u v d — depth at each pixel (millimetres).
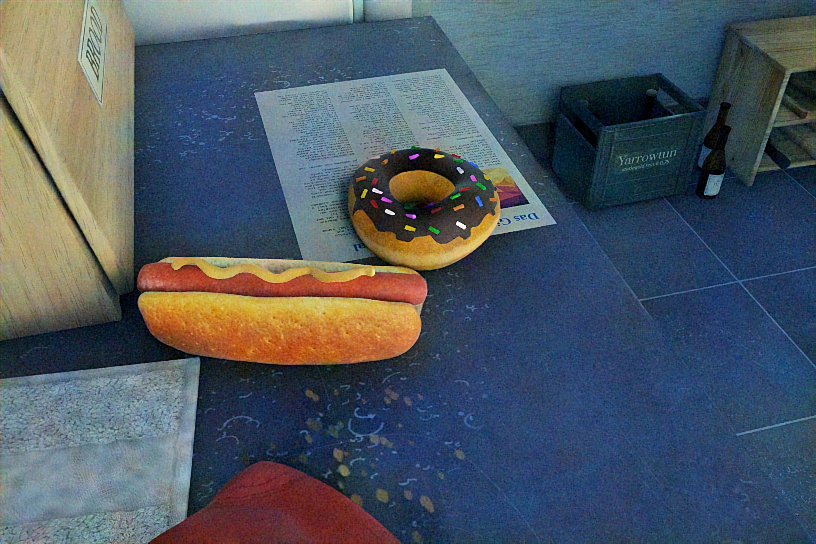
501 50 2035
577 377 412
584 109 1988
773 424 1535
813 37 2067
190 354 424
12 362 419
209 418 390
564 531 343
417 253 456
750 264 1910
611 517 349
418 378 411
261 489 354
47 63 395
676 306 1793
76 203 390
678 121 1970
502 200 535
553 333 438
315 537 335
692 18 2128
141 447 372
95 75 488
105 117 486
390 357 409
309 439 380
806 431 1521
